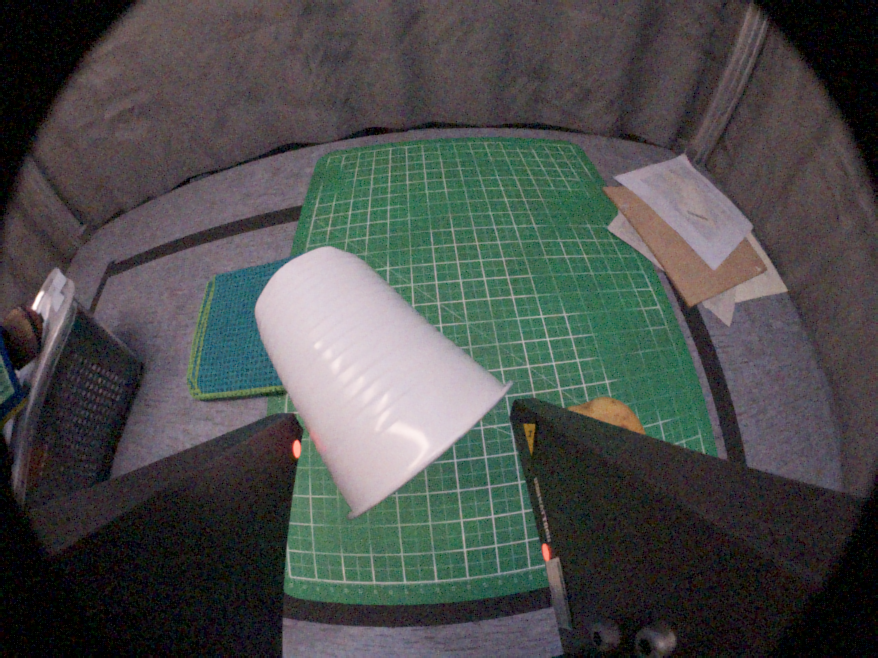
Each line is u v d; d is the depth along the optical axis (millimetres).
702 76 334
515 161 431
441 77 414
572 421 65
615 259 346
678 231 370
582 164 435
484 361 291
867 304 163
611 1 250
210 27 229
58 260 369
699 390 271
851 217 163
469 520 230
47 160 220
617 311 314
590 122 474
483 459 252
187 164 449
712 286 329
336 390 79
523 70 400
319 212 385
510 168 422
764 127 288
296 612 189
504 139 462
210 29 232
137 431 254
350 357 81
